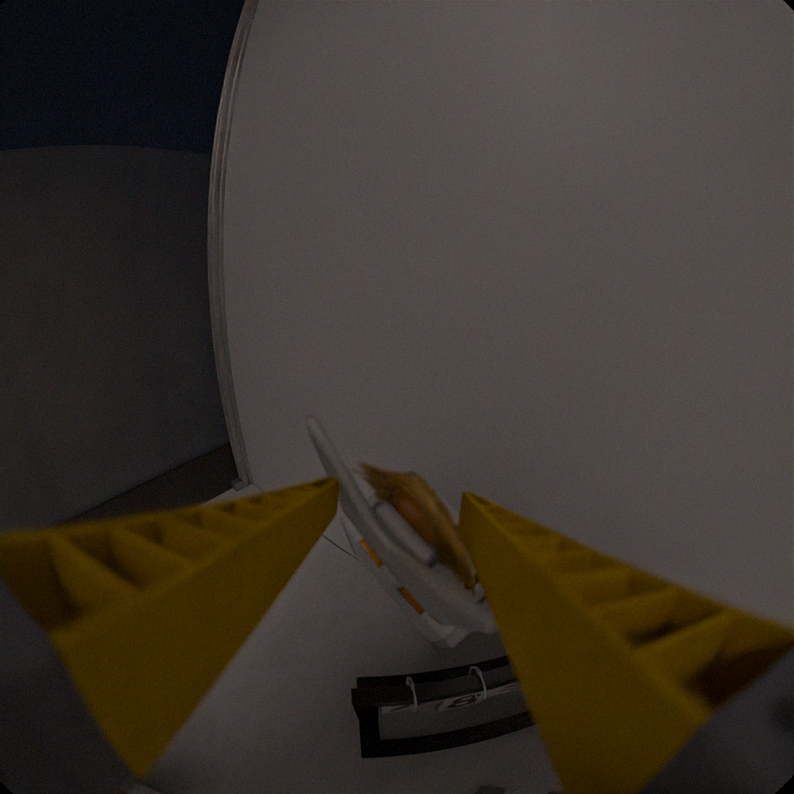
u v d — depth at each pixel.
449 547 0.090
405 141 0.186
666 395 0.140
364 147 0.206
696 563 0.137
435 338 0.228
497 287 0.189
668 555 0.153
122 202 0.933
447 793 0.104
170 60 0.509
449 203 0.187
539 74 0.113
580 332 0.165
